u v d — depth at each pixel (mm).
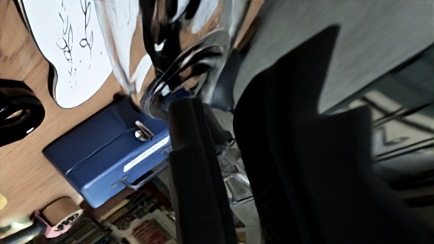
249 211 2644
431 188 1808
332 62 1530
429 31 1402
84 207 4723
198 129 69
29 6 170
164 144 364
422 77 1603
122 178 388
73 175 311
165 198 5195
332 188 56
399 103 1665
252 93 71
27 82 203
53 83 209
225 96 403
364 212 54
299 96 64
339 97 1569
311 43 68
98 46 218
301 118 63
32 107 201
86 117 308
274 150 62
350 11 1467
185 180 65
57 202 532
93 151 309
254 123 70
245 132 76
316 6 1517
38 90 216
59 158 310
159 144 345
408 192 1853
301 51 68
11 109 190
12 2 174
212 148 67
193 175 65
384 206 54
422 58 1580
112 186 393
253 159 72
